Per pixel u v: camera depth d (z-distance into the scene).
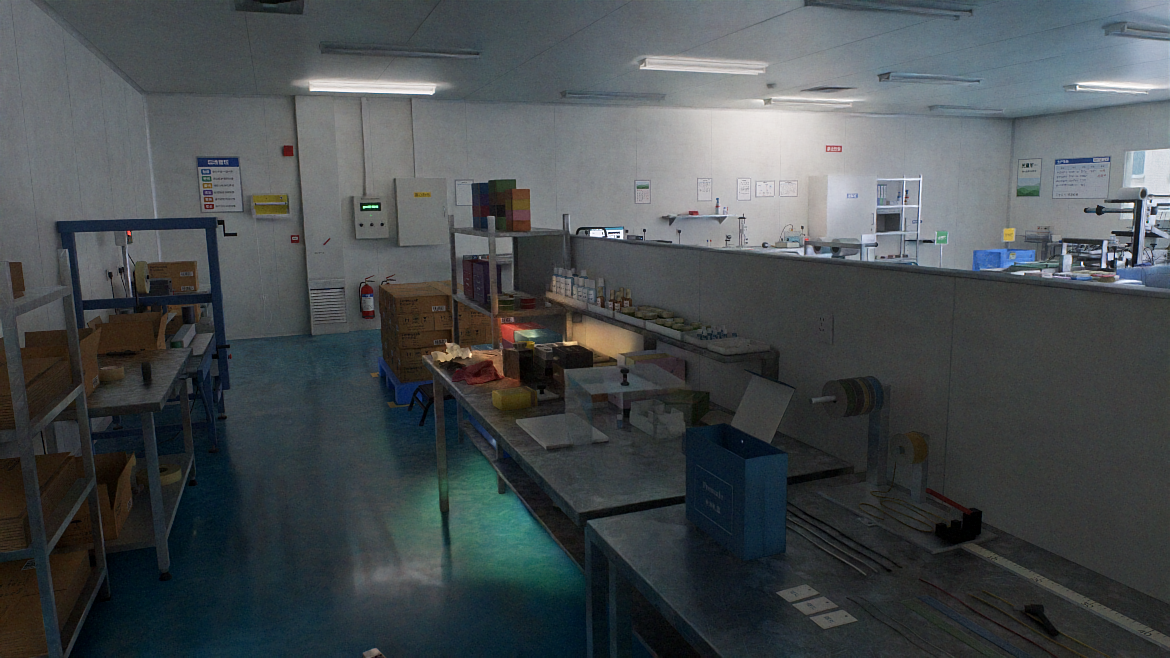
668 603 1.405
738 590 1.442
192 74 7.350
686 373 2.974
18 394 2.210
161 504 3.115
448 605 2.933
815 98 10.044
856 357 2.079
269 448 4.886
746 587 1.452
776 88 9.077
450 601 2.962
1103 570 1.472
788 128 11.356
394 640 2.700
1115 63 7.612
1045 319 1.550
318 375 6.982
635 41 6.265
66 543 3.065
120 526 3.207
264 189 8.914
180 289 7.054
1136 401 1.392
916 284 1.862
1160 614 1.322
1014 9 5.349
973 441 1.738
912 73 8.098
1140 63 7.623
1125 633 1.268
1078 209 12.001
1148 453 1.378
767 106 10.839
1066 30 6.052
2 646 2.337
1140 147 11.053
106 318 5.852
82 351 3.002
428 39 6.037
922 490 1.806
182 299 5.063
